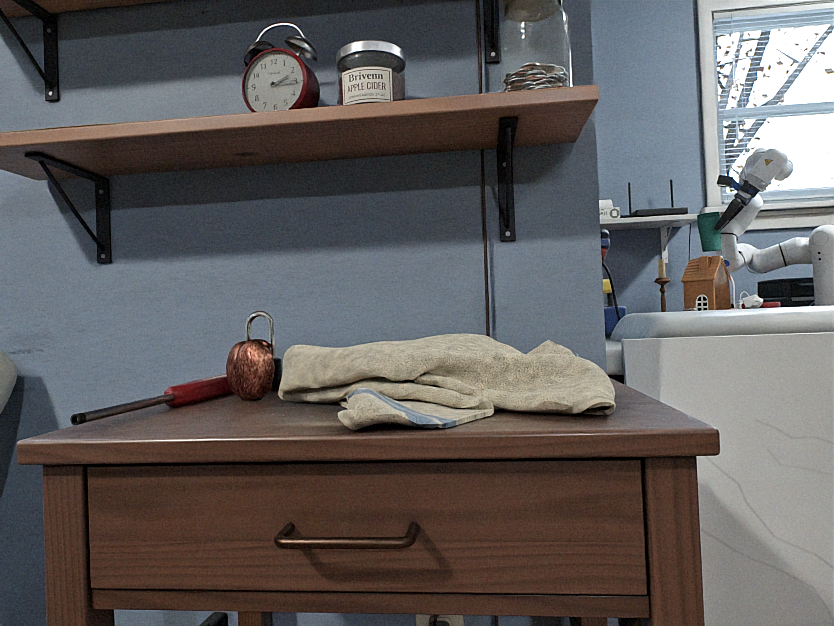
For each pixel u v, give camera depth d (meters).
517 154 0.814
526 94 0.645
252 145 0.747
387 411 0.418
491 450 0.405
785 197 2.352
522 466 0.416
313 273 0.844
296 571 0.433
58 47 0.894
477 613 0.422
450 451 0.408
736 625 0.856
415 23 0.833
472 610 0.422
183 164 0.821
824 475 0.873
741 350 0.914
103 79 0.885
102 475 0.451
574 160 0.806
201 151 0.764
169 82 0.873
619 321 1.237
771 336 0.912
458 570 0.420
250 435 0.428
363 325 0.835
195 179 0.866
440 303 0.823
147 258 0.872
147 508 0.447
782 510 0.872
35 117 0.896
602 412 0.450
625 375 0.930
